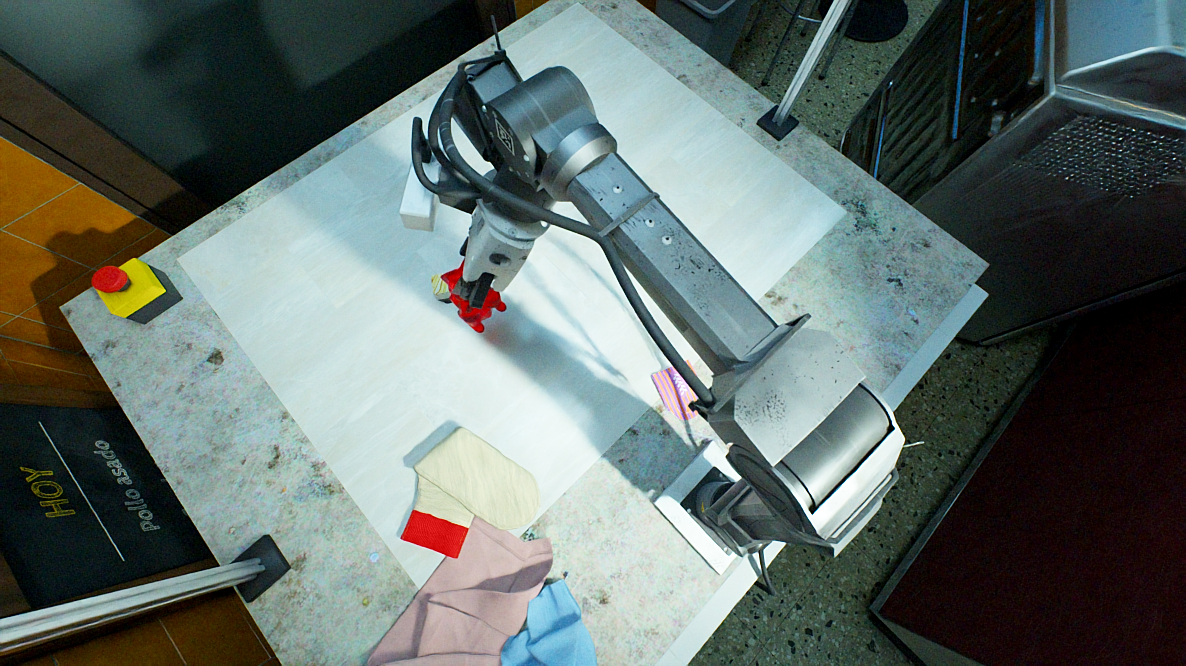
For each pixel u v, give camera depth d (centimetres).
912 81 131.7
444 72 90.0
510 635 57.8
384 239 77.2
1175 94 70.2
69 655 58.0
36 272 83.6
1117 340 122.0
